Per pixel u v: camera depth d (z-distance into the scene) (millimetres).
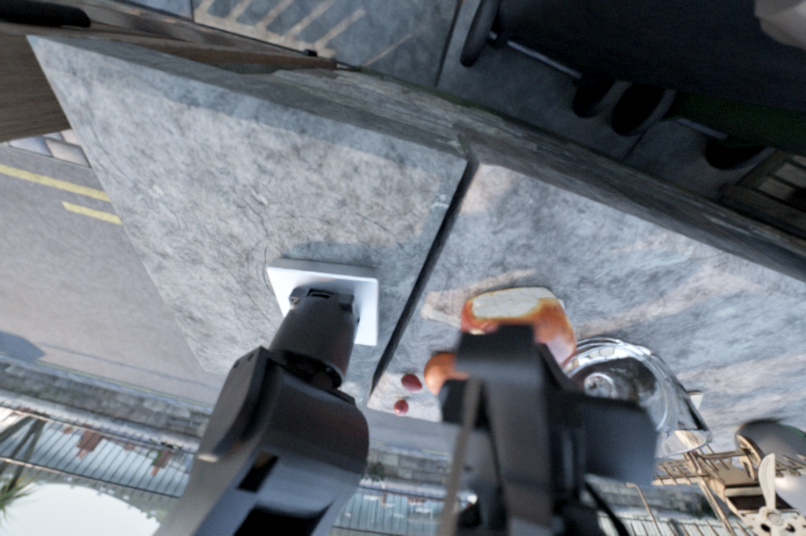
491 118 731
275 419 101
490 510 75
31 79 178
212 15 788
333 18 774
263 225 186
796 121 422
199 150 152
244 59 409
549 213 161
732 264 174
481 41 645
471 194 164
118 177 169
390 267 202
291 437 103
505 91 863
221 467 99
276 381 119
